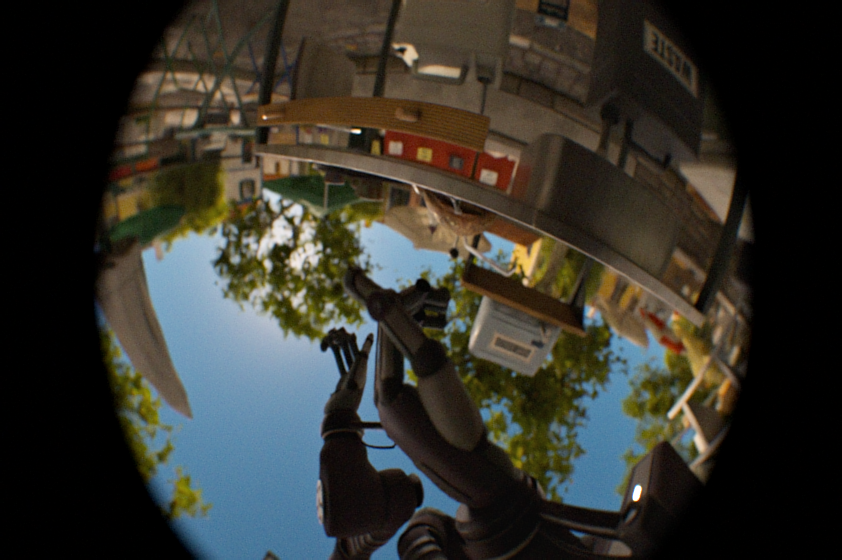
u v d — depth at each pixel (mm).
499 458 94
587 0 258
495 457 94
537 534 66
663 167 263
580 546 56
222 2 329
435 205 418
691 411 527
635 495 98
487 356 761
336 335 308
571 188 268
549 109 1103
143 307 430
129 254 325
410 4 330
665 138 214
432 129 235
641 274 202
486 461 91
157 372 508
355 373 290
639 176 981
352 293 122
